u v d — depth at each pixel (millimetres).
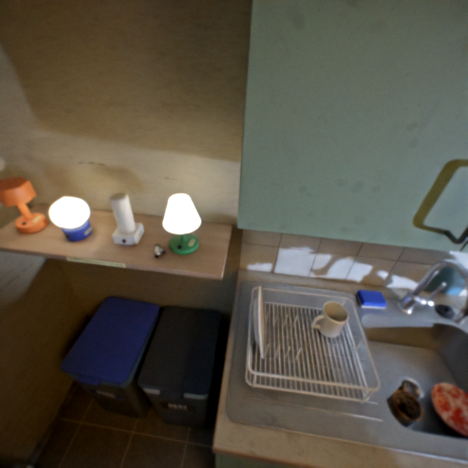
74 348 1122
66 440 1310
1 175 930
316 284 1049
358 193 450
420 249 915
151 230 915
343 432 653
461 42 311
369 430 658
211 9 592
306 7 311
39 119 816
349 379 738
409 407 806
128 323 1228
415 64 330
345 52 332
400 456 620
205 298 1283
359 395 704
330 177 439
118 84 719
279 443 631
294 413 682
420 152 395
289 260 1035
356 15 309
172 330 1208
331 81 354
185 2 590
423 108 358
